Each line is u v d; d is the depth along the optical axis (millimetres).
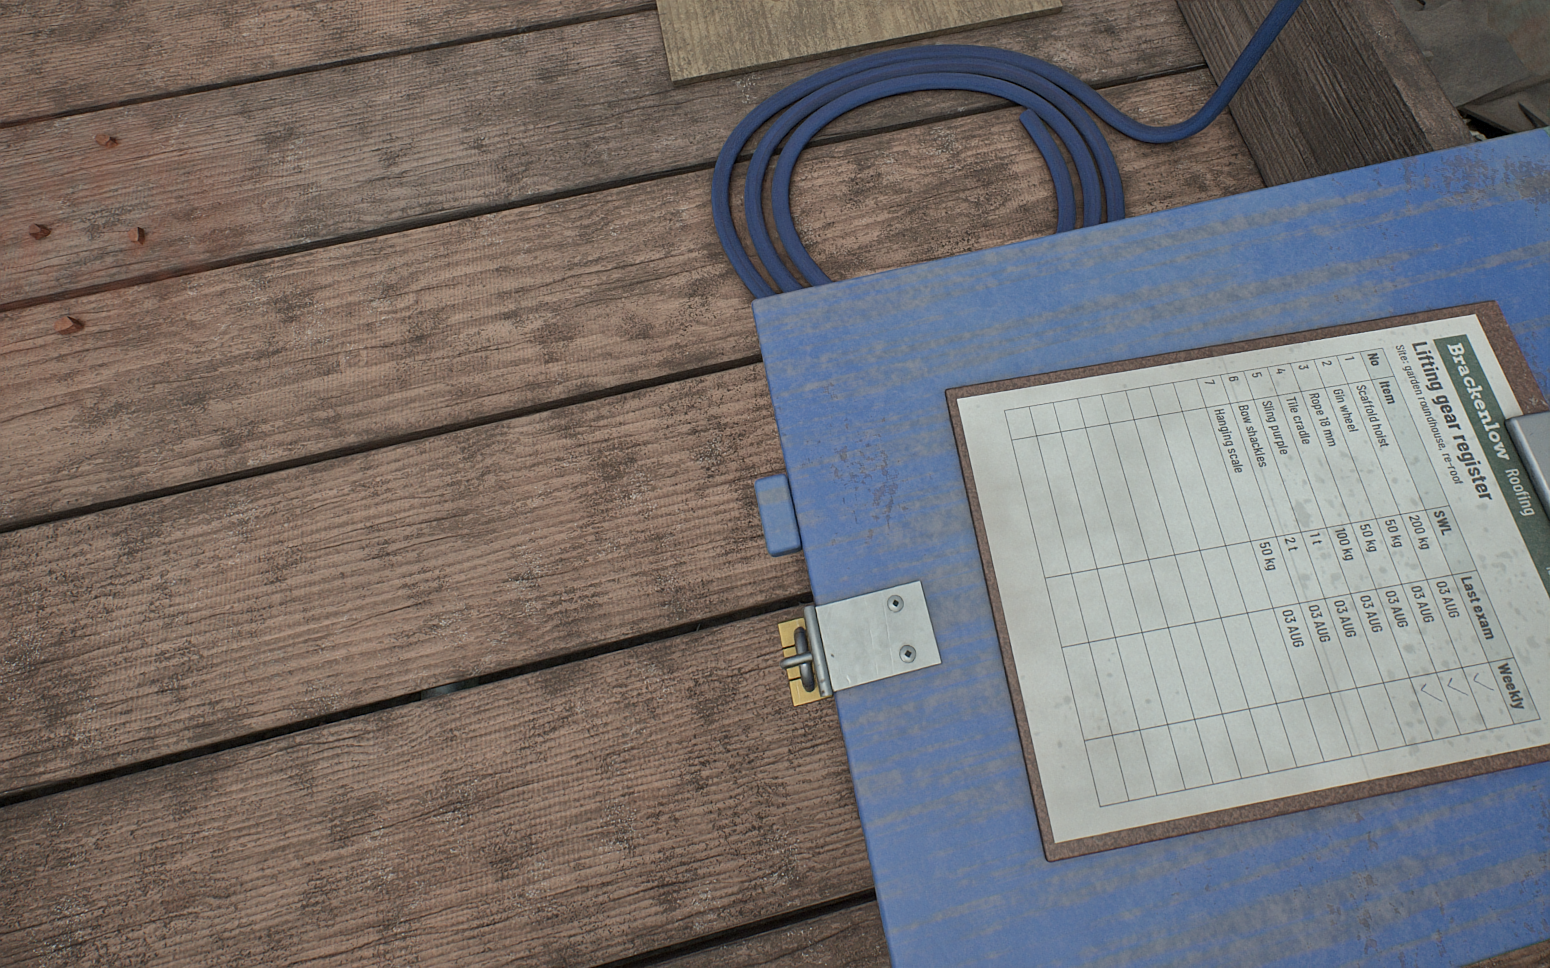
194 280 894
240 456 824
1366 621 428
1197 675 418
